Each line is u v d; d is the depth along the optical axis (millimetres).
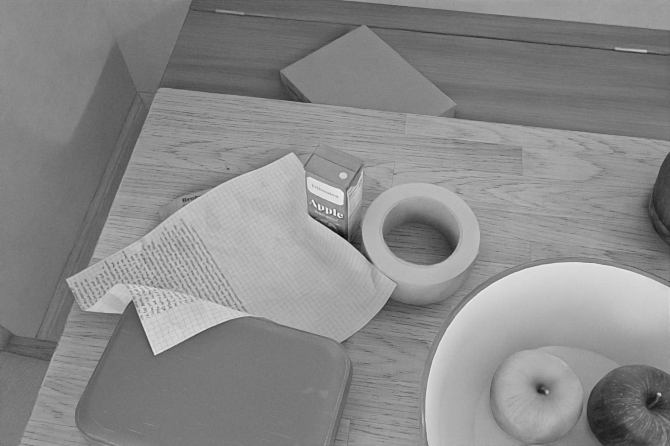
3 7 1069
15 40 1112
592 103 1144
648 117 1126
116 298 577
